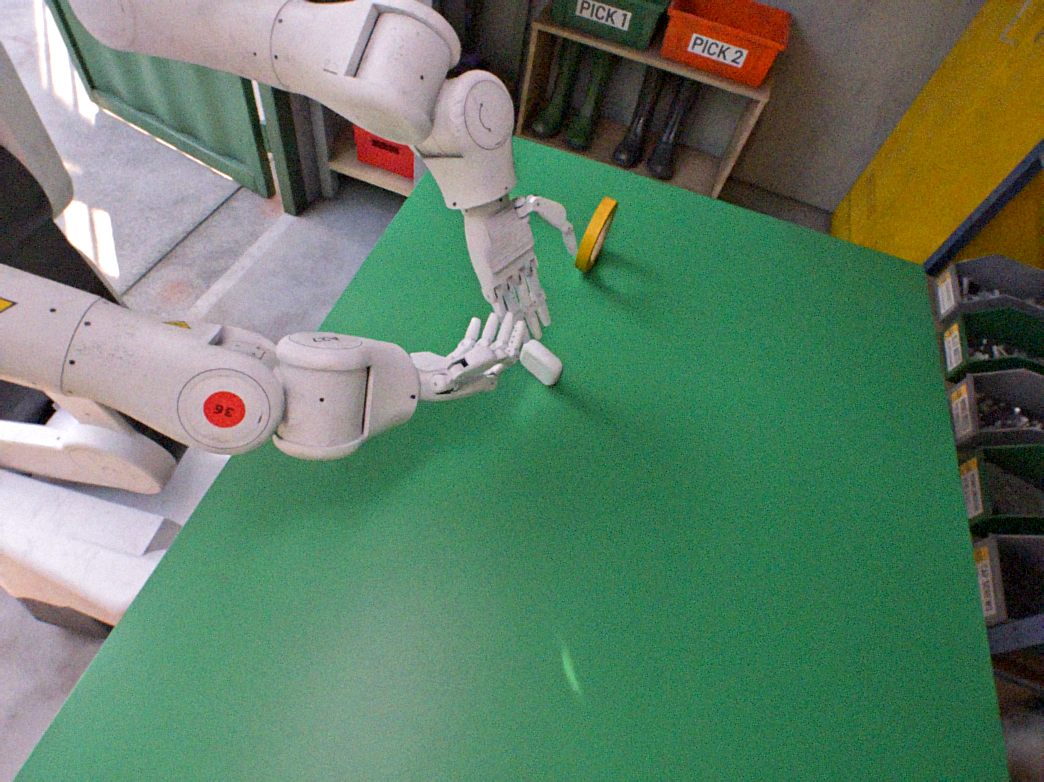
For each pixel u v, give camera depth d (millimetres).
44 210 664
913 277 999
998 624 910
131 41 559
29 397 1043
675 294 892
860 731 574
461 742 523
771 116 2245
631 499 685
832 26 1962
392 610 579
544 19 1989
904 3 1848
